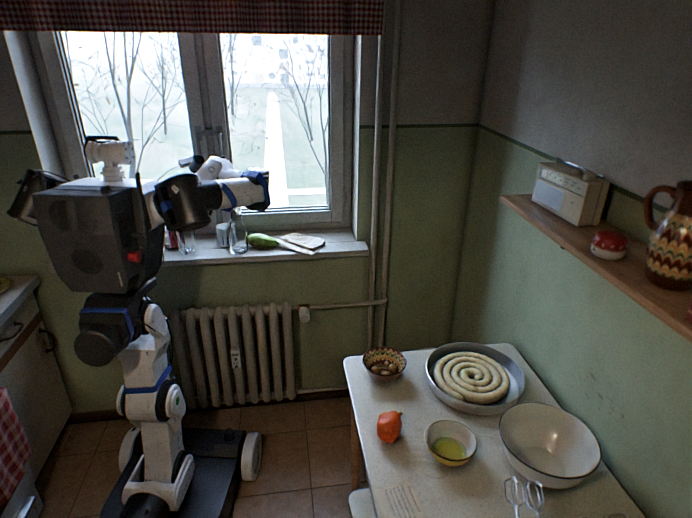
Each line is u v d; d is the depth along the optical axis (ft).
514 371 5.125
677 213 2.775
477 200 6.628
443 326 7.954
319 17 5.250
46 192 3.837
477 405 4.527
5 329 5.807
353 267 7.171
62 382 7.181
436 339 8.058
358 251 6.696
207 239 6.967
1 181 5.852
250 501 6.420
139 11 4.882
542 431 4.305
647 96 3.500
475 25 5.876
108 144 4.229
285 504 6.386
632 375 3.814
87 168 6.417
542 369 5.169
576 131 4.353
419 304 7.672
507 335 5.950
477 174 6.579
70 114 6.050
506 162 5.722
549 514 3.682
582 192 3.756
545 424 4.308
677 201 2.777
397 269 7.307
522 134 5.313
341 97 6.468
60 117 6.048
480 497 3.809
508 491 3.862
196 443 6.529
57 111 6.013
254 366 7.042
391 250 7.139
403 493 3.831
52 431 6.801
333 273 7.165
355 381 5.053
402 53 5.893
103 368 7.302
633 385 3.809
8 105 5.489
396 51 5.695
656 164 3.452
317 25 5.300
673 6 3.231
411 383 5.035
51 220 3.831
